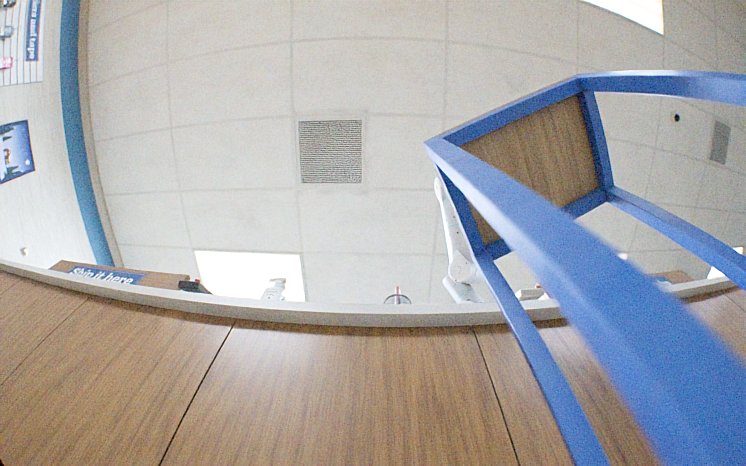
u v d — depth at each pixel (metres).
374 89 2.178
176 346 0.577
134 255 2.791
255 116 2.252
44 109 1.529
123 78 2.041
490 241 0.660
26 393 0.311
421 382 0.539
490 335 0.657
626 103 2.099
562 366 0.541
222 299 0.702
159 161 2.380
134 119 2.208
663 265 2.794
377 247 2.699
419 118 2.261
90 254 2.312
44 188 1.671
